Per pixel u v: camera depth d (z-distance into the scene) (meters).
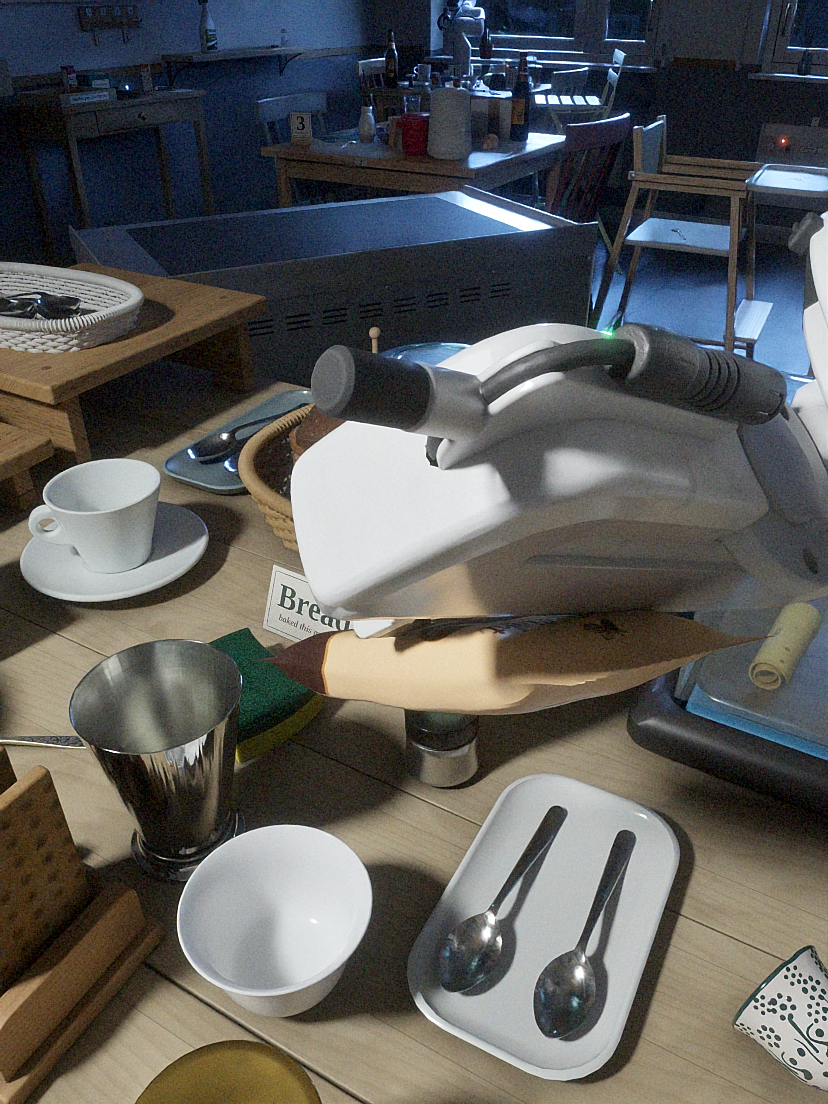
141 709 0.478
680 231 2.704
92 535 0.663
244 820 0.501
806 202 4.575
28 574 0.676
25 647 0.634
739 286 4.123
